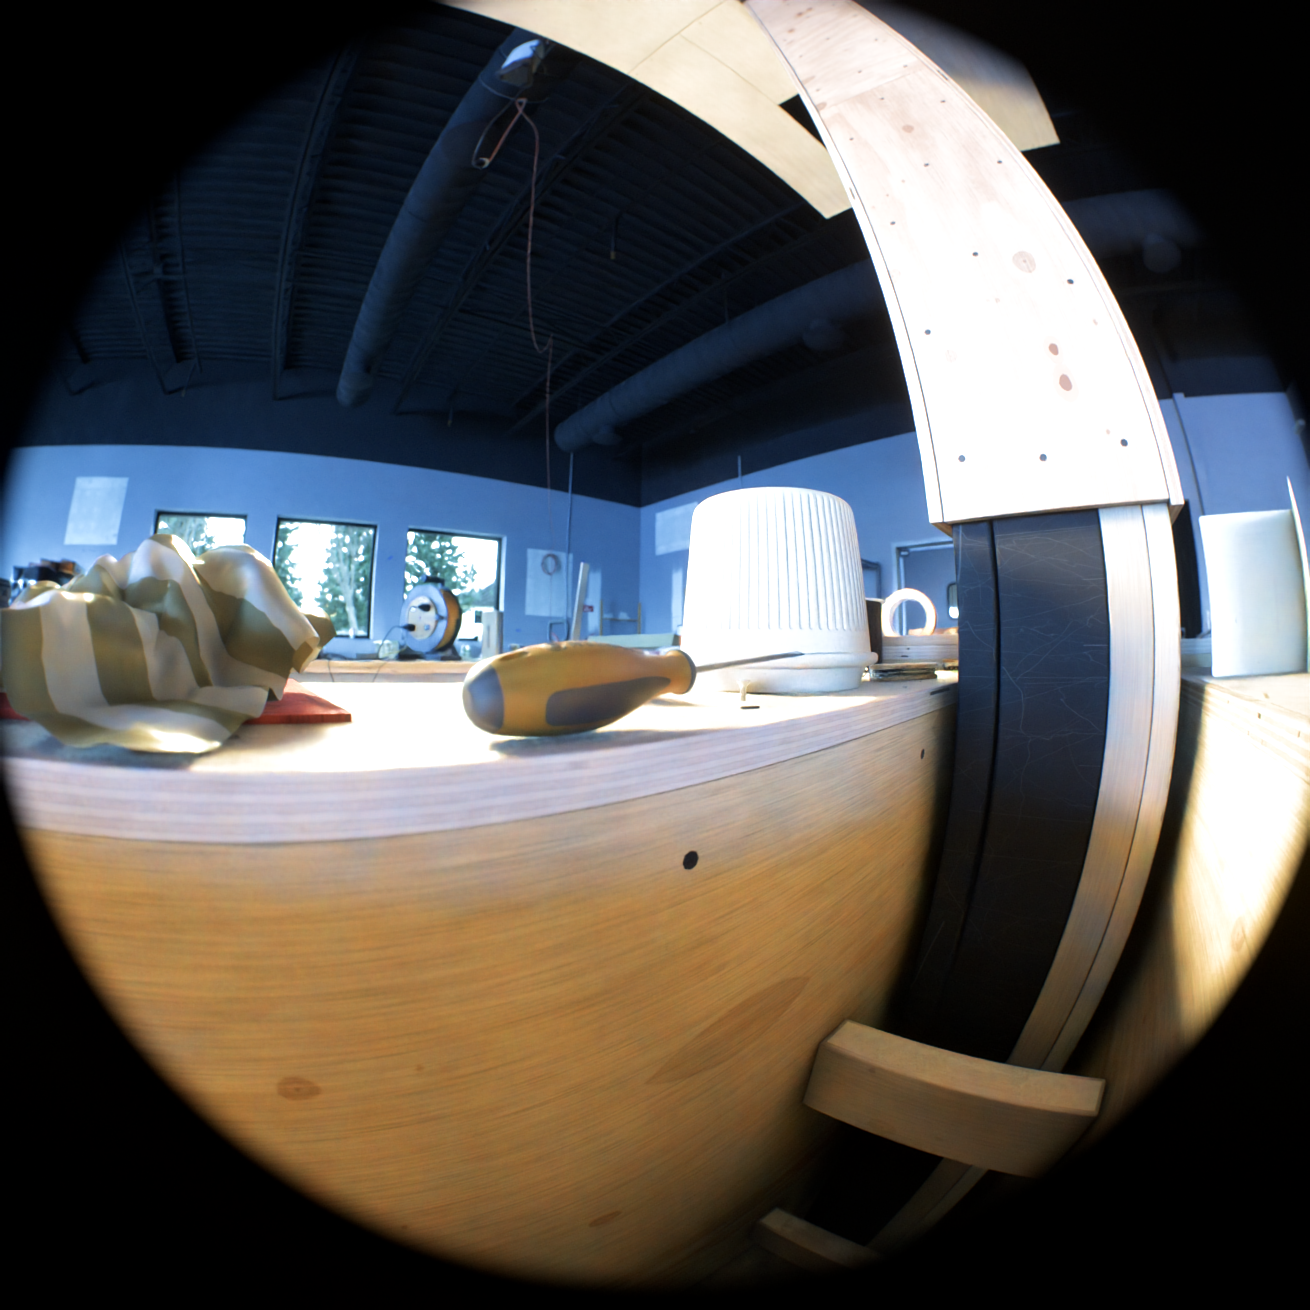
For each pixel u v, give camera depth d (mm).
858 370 5030
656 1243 141
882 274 355
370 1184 61
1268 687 113
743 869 190
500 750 139
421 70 1127
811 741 223
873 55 266
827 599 341
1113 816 224
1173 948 118
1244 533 183
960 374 315
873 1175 267
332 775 96
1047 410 261
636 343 5007
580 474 7322
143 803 59
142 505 3122
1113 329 200
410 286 2649
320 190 1898
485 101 1162
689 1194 165
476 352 5051
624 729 188
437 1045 100
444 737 153
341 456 4956
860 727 256
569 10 439
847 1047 238
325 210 2162
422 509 5728
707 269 3769
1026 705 295
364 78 1013
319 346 4105
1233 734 117
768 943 204
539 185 2325
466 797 119
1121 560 234
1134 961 184
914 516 4626
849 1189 279
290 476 4518
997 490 302
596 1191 123
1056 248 216
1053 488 266
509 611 6544
